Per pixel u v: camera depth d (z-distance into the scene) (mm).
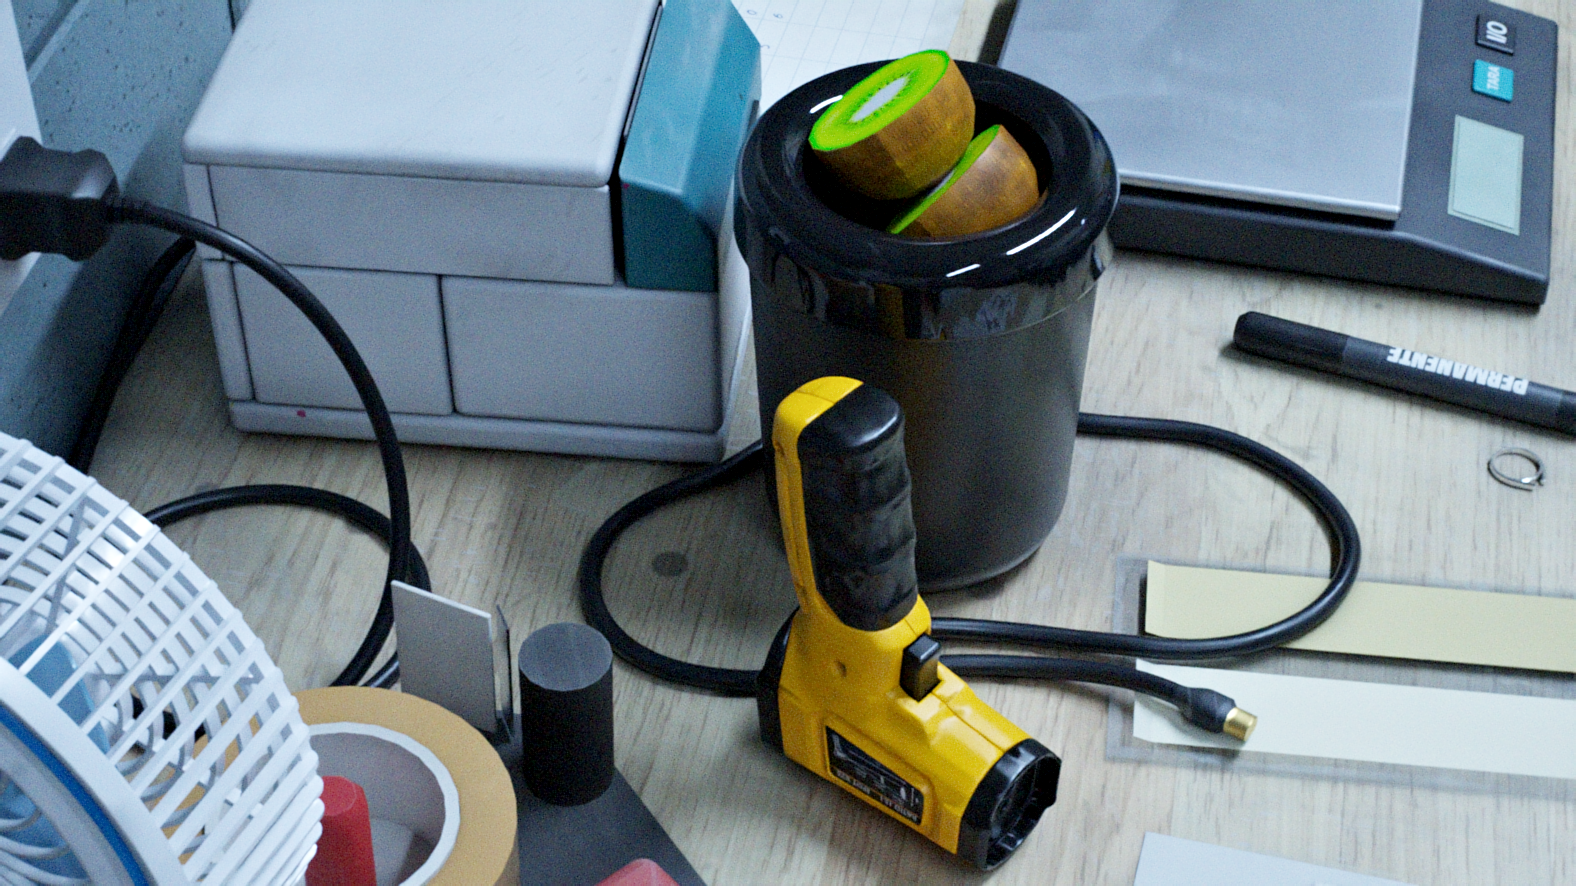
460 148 924
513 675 928
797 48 1224
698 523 986
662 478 1005
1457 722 903
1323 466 1008
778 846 870
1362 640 933
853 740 853
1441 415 1029
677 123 949
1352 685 917
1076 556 972
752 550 975
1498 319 1074
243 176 936
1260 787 888
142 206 845
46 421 997
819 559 823
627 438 997
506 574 966
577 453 1005
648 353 968
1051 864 864
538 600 956
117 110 1029
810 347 883
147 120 1060
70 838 522
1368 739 898
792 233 857
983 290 846
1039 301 858
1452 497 994
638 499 984
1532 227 1087
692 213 926
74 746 513
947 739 841
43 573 968
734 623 947
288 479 1005
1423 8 1179
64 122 982
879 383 877
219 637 545
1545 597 948
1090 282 874
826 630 841
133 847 521
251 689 564
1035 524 944
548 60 965
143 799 610
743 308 1029
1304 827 875
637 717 913
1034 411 900
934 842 871
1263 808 881
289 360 990
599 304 956
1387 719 905
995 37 1231
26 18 939
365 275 960
